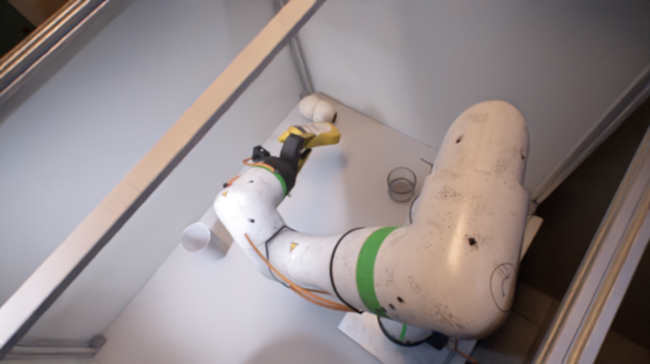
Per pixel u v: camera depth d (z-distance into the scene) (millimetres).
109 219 394
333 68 1134
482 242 360
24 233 742
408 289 383
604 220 343
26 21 1531
